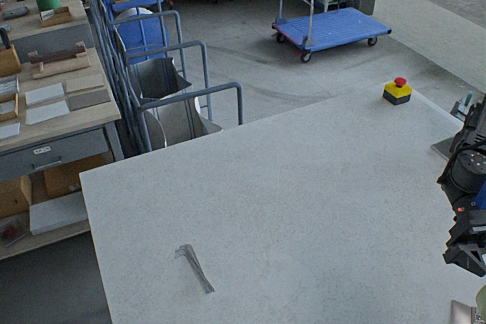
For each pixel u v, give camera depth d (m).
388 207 1.035
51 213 1.835
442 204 1.040
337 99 1.427
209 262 0.915
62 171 2.033
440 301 0.830
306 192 1.079
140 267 0.907
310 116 1.349
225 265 0.908
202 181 1.116
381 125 1.306
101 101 1.560
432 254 0.922
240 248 0.943
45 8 1.971
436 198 1.057
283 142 1.244
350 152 1.204
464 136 0.673
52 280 1.827
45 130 1.427
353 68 3.319
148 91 2.469
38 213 1.835
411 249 0.935
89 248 1.968
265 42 3.716
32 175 2.084
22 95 1.612
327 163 1.167
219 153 1.207
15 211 1.863
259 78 3.214
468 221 0.558
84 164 2.072
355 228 0.984
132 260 0.921
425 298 0.837
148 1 2.677
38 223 1.789
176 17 2.289
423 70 3.284
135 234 0.978
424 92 3.025
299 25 3.588
